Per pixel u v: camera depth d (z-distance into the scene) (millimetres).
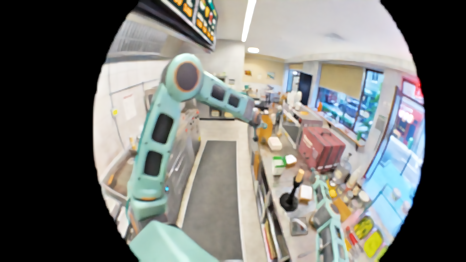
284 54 5151
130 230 332
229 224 1283
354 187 819
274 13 1492
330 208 321
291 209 711
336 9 850
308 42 2616
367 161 1795
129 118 866
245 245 1060
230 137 3272
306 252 430
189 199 1461
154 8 243
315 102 4156
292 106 1599
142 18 224
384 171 2216
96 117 297
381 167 2411
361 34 1068
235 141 3126
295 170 1085
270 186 897
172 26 535
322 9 993
